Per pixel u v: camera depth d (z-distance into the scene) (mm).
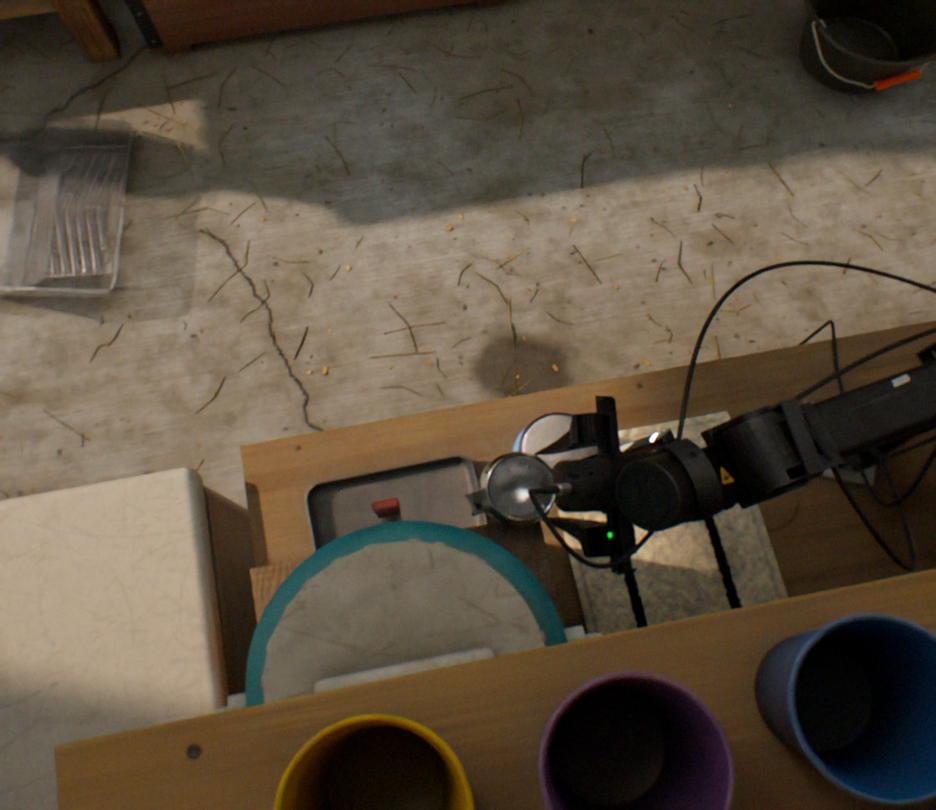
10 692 1225
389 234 2356
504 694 592
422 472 1373
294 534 1345
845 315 2295
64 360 2235
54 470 2146
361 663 789
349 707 588
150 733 582
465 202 2388
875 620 514
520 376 2234
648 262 2337
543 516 925
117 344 2250
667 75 2523
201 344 2252
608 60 2537
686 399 987
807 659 597
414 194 2394
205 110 2471
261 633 835
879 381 961
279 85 2500
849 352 1447
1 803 1181
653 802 549
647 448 1130
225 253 2333
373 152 2434
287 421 2191
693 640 604
